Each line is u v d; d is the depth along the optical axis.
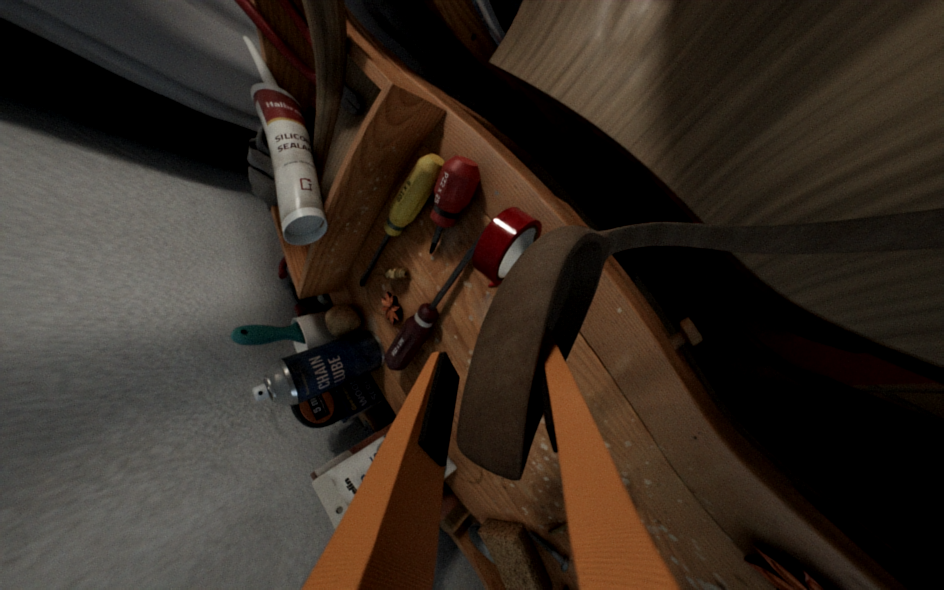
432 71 0.859
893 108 0.186
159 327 0.324
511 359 0.056
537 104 0.444
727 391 0.769
